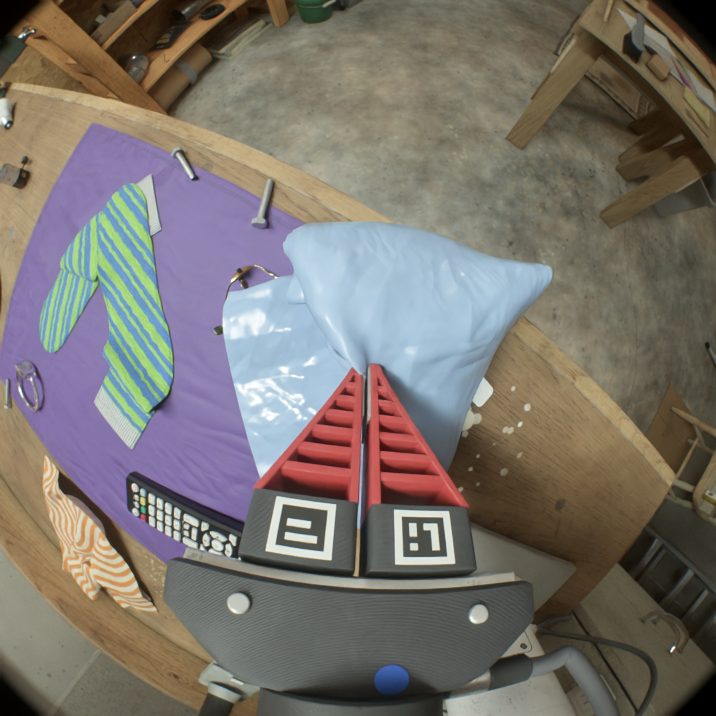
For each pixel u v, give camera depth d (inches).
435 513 3.50
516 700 4.11
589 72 36.86
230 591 2.31
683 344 42.90
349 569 2.87
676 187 24.62
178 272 9.23
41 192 8.98
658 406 44.39
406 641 2.12
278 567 3.02
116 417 9.72
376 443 4.38
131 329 9.37
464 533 3.30
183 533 9.46
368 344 6.07
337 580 2.97
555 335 43.85
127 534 10.47
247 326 8.42
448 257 6.88
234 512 10.01
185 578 2.32
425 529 3.32
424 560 2.99
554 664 2.03
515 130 37.93
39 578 8.29
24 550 8.77
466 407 7.98
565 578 9.55
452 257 6.91
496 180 41.69
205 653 11.31
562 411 9.41
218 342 9.42
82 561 10.12
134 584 10.25
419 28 38.15
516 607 2.40
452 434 7.50
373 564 2.94
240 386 8.74
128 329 9.37
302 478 3.94
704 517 28.34
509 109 39.94
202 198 8.96
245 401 8.80
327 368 8.70
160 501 9.33
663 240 40.95
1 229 9.19
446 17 37.35
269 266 9.15
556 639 10.68
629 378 44.08
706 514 25.93
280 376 8.61
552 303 43.38
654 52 11.32
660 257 41.40
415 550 3.08
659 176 25.84
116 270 9.10
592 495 9.71
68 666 5.52
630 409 44.63
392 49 39.16
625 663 6.04
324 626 2.19
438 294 6.36
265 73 40.27
